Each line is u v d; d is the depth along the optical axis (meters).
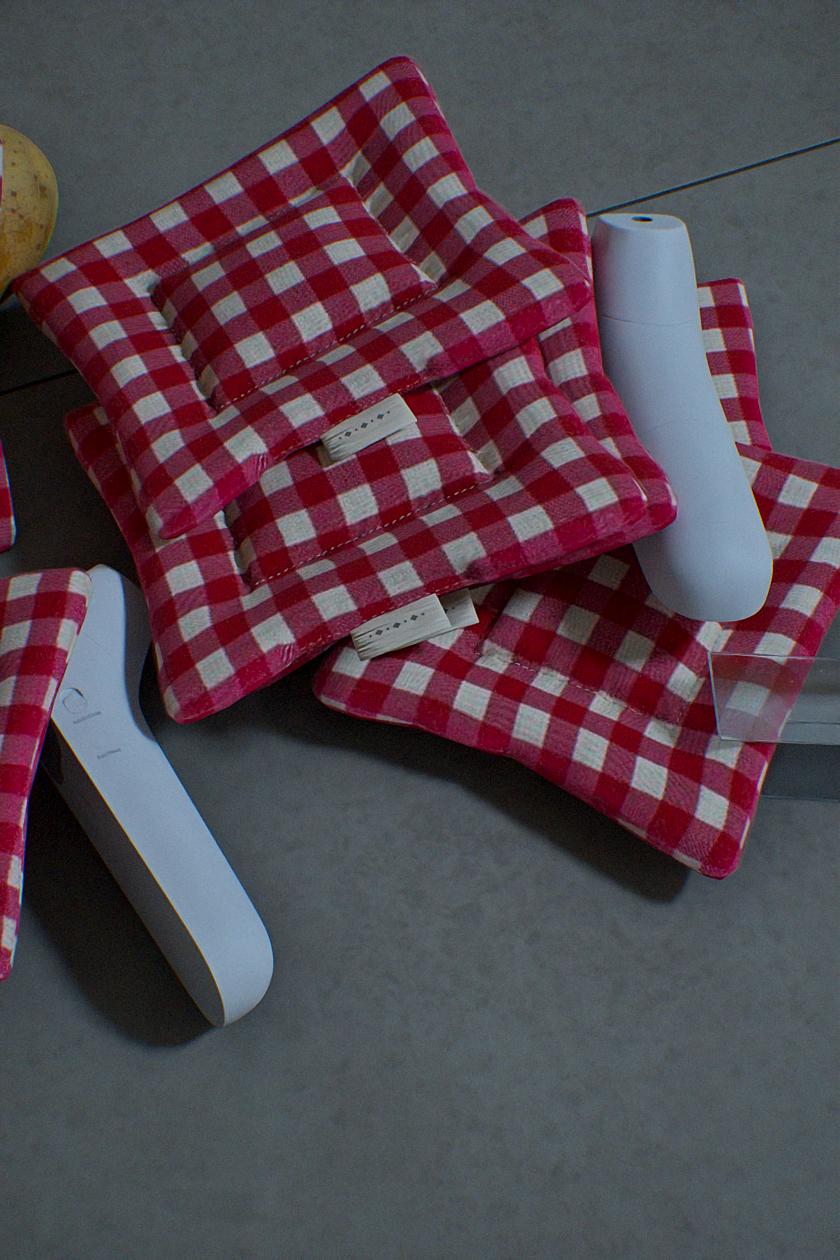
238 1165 0.701
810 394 0.841
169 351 0.794
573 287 0.758
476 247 0.777
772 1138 0.705
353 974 0.731
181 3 0.936
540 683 0.760
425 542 0.732
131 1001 0.727
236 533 0.763
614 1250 0.688
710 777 0.737
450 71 0.918
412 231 0.794
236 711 0.777
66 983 0.730
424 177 0.799
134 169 0.894
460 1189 0.697
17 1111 0.710
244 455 0.754
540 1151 0.703
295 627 0.728
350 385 0.758
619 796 0.736
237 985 0.696
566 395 0.766
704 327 0.840
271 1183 0.698
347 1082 0.714
